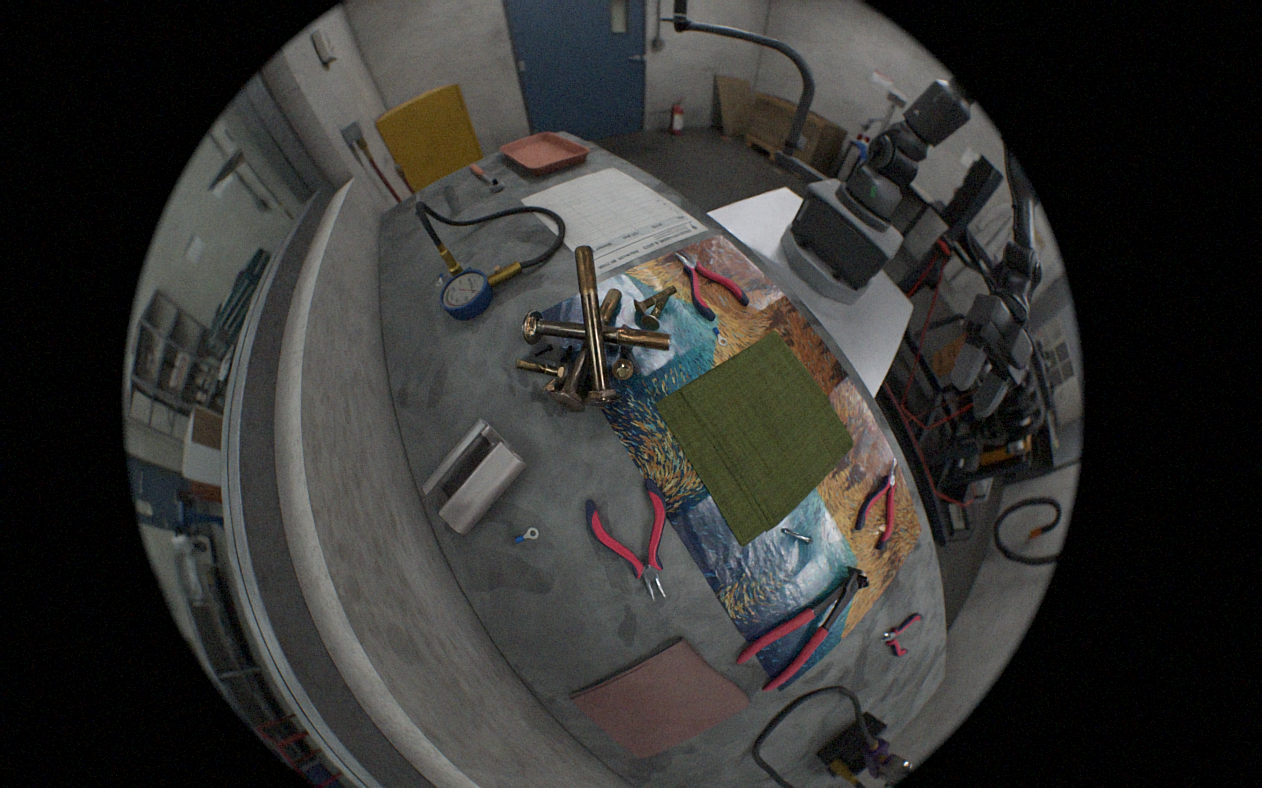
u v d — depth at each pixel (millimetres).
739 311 323
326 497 143
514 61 1059
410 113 637
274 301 168
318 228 272
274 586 76
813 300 436
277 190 208
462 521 235
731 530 245
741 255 357
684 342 311
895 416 992
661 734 160
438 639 161
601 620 224
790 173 1991
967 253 353
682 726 163
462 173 511
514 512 262
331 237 251
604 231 380
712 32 172
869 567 208
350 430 209
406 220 458
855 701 118
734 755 134
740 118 2139
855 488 242
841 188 290
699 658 196
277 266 174
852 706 125
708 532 246
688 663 194
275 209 832
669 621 220
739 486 254
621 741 159
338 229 274
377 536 178
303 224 229
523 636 219
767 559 231
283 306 186
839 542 225
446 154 967
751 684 181
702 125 2382
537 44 961
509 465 250
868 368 385
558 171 463
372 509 190
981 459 514
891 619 172
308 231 245
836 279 397
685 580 233
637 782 127
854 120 1134
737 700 169
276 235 1012
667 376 299
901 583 188
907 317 423
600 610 228
